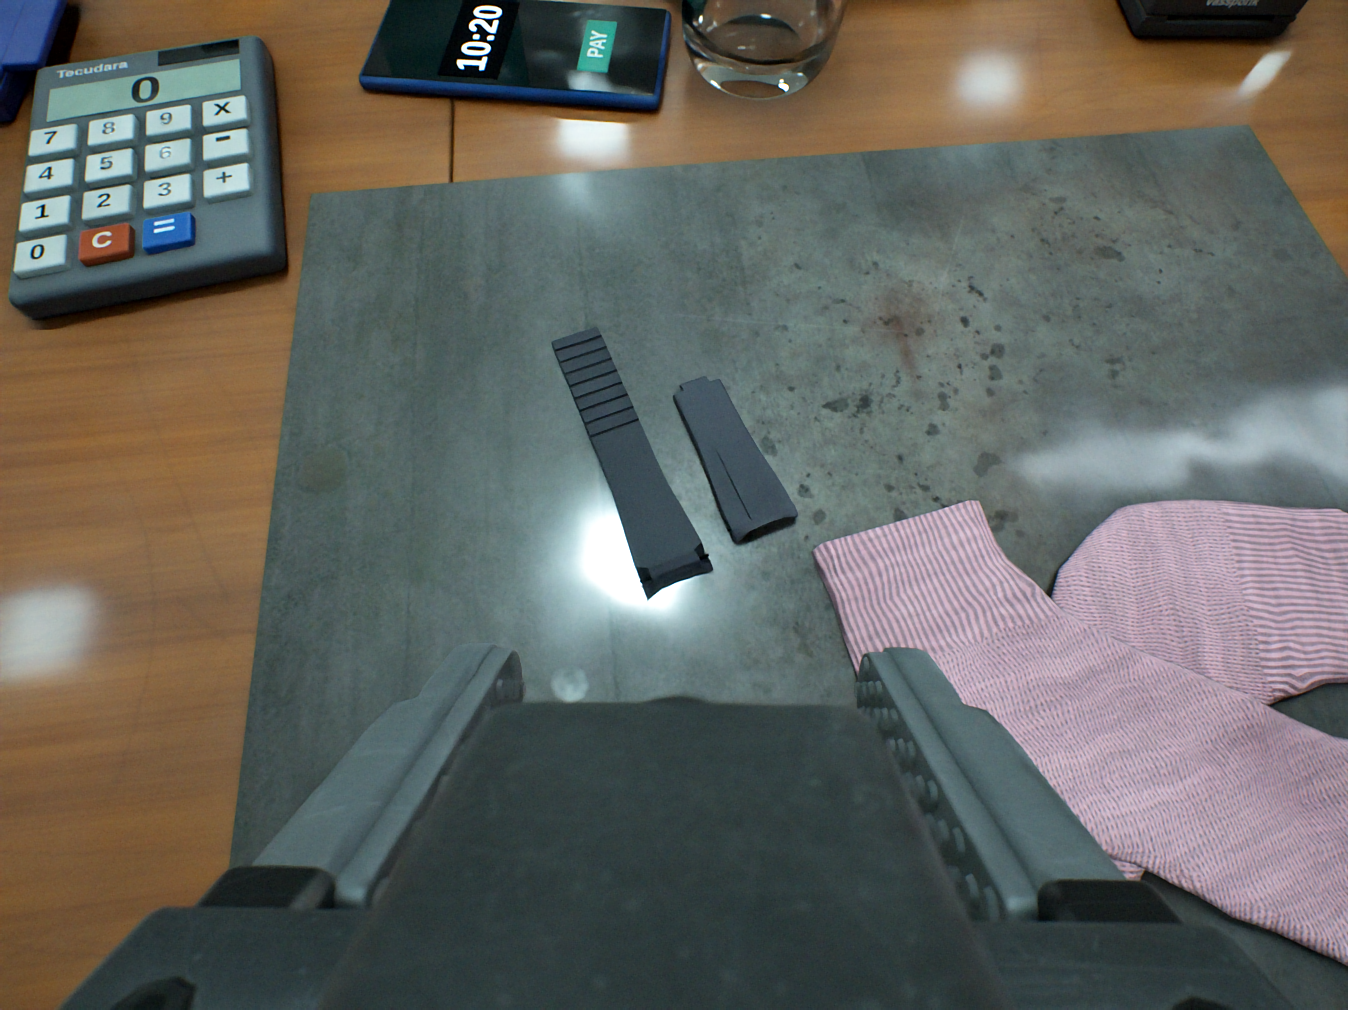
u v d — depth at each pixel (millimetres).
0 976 205
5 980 205
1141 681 230
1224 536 260
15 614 249
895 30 391
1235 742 223
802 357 299
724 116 360
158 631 247
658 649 247
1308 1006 208
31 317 295
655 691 242
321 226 323
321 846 69
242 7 388
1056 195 341
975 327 307
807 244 324
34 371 290
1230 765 221
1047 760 219
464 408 285
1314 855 217
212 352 295
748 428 284
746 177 341
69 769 228
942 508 272
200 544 261
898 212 334
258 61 347
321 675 241
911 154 350
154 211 303
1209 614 248
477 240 321
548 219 327
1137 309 313
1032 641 237
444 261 316
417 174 339
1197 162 352
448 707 97
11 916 211
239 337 299
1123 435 287
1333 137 363
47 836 220
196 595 253
